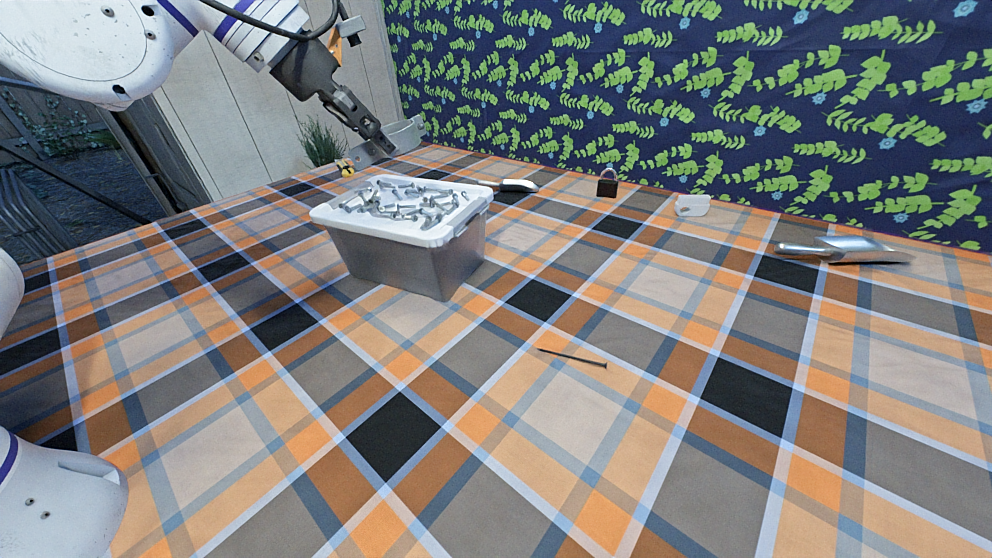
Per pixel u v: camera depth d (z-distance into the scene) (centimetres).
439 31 113.2
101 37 23.5
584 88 92.2
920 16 53.8
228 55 140.7
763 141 73.5
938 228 63.3
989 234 59.8
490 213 87.9
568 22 86.9
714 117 77.0
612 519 33.6
